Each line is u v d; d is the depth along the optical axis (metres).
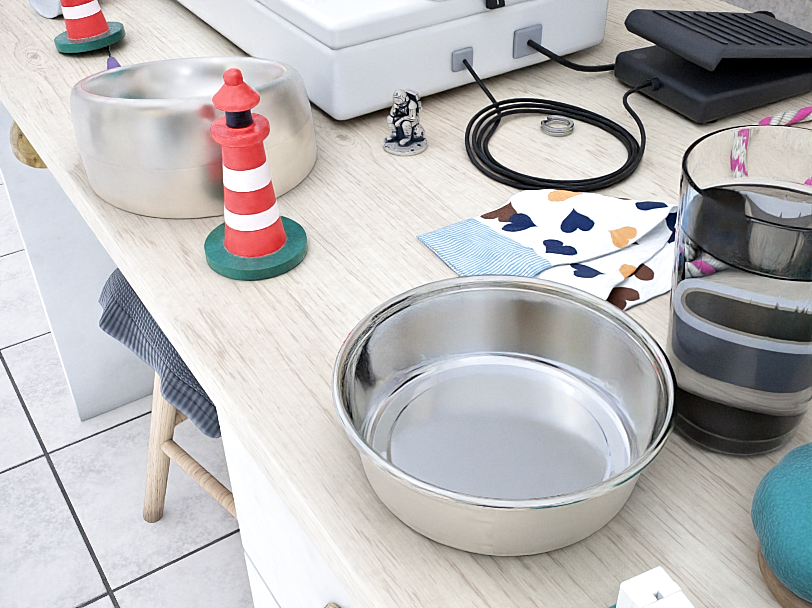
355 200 0.573
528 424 0.414
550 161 0.609
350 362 0.392
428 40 0.645
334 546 0.367
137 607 1.214
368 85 0.637
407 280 0.506
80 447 1.446
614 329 0.410
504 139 0.634
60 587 1.241
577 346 0.430
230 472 0.585
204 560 1.272
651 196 0.572
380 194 0.579
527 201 0.553
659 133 0.638
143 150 0.532
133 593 1.231
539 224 0.536
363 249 0.530
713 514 0.374
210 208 0.556
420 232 0.543
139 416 1.502
